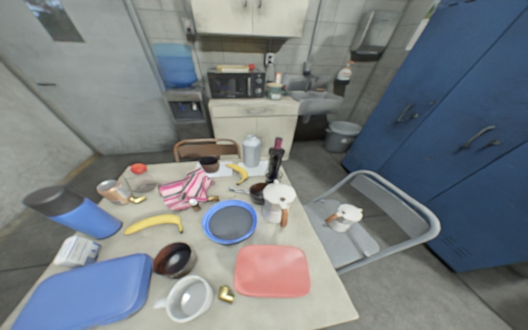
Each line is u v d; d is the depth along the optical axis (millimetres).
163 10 1222
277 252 436
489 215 803
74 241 408
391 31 1473
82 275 370
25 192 1318
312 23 1430
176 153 996
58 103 1487
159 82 1535
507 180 737
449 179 938
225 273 436
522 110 678
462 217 903
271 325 356
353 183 879
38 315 314
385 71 1707
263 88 1422
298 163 1964
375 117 1366
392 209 711
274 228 551
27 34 1138
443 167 959
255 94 1450
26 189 1327
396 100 1180
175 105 1518
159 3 1192
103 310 322
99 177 1652
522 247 719
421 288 938
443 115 931
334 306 385
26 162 1347
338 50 1627
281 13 1115
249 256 426
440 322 820
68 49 1229
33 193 363
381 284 949
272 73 1686
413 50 1038
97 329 343
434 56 939
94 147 1983
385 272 1002
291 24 1169
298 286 374
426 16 1316
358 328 794
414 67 1044
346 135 1946
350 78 1868
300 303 388
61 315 315
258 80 1345
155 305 326
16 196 1263
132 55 1319
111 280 364
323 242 760
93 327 345
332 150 2187
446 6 865
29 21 1095
